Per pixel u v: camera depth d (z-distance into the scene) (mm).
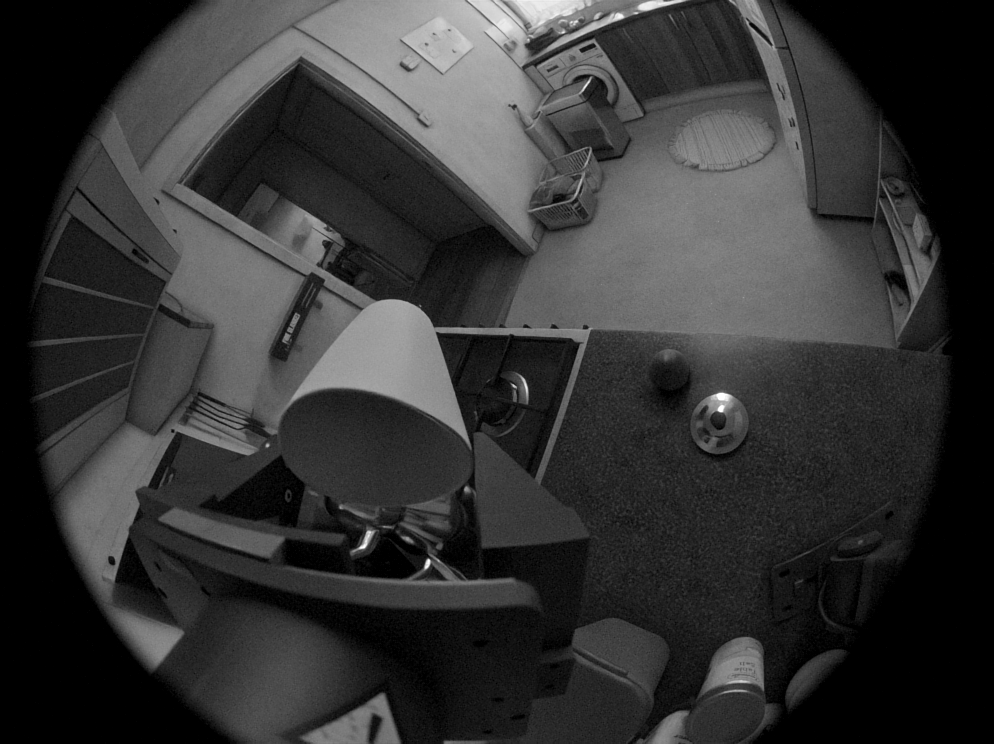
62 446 133
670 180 1669
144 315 416
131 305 331
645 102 1999
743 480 295
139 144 504
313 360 1346
